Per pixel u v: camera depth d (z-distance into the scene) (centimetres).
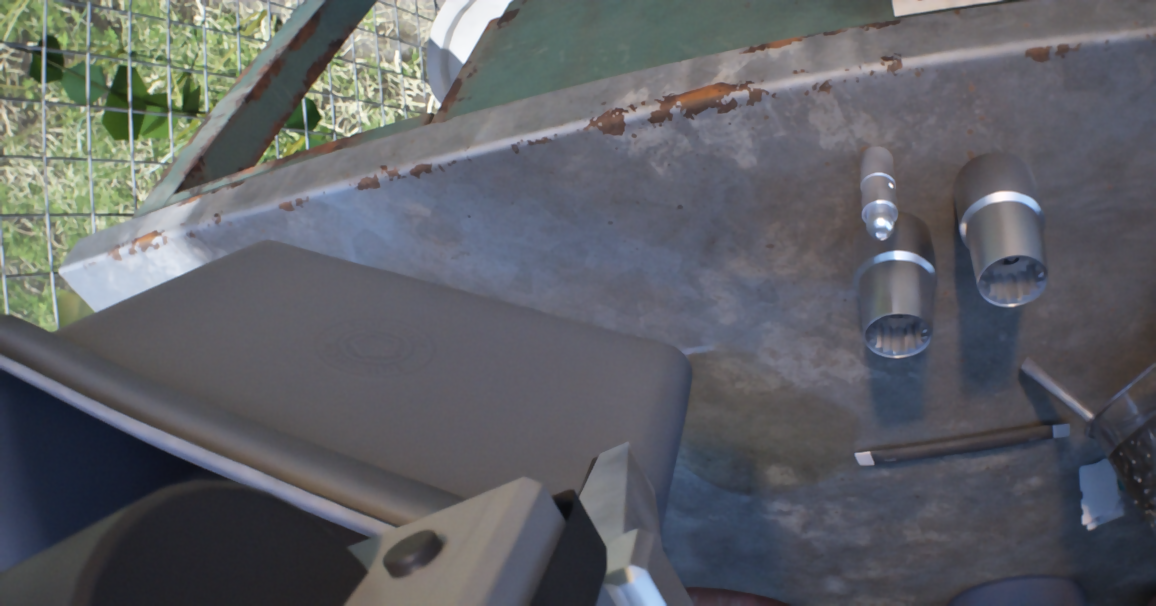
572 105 28.9
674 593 10.0
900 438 38.2
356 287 25.5
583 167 29.3
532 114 29.6
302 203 33.8
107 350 19.0
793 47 25.9
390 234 34.2
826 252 30.0
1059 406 33.9
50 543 21.6
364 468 15.1
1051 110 22.9
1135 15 20.3
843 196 27.8
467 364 22.2
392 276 26.8
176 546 5.8
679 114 26.6
